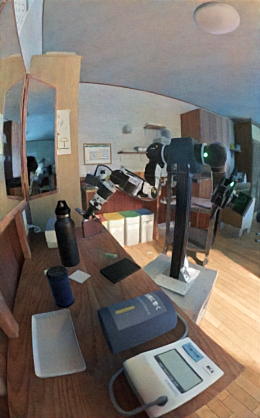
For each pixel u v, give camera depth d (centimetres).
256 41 67.1
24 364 18.0
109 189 58.9
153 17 72.6
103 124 214.1
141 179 66.7
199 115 222.4
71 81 77.8
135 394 14.8
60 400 12.6
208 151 60.2
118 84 203.7
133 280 48.5
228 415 22.6
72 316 33.6
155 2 55.2
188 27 79.0
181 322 31.3
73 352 23.5
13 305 35.5
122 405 13.1
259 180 334.0
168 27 83.3
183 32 87.0
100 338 27.9
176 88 210.5
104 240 77.7
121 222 213.2
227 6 40.4
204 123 227.8
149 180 78.5
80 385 16.5
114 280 46.8
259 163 320.6
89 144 212.3
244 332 76.5
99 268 55.1
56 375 17.1
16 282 44.2
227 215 253.7
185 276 86.4
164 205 285.9
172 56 128.8
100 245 72.5
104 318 24.3
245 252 184.7
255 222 290.0
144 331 23.7
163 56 130.7
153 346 25.7
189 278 84.2
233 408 25.9
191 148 64.6
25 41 45.8
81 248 69.5
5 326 22.4
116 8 62.8
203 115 224.0
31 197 60.6
